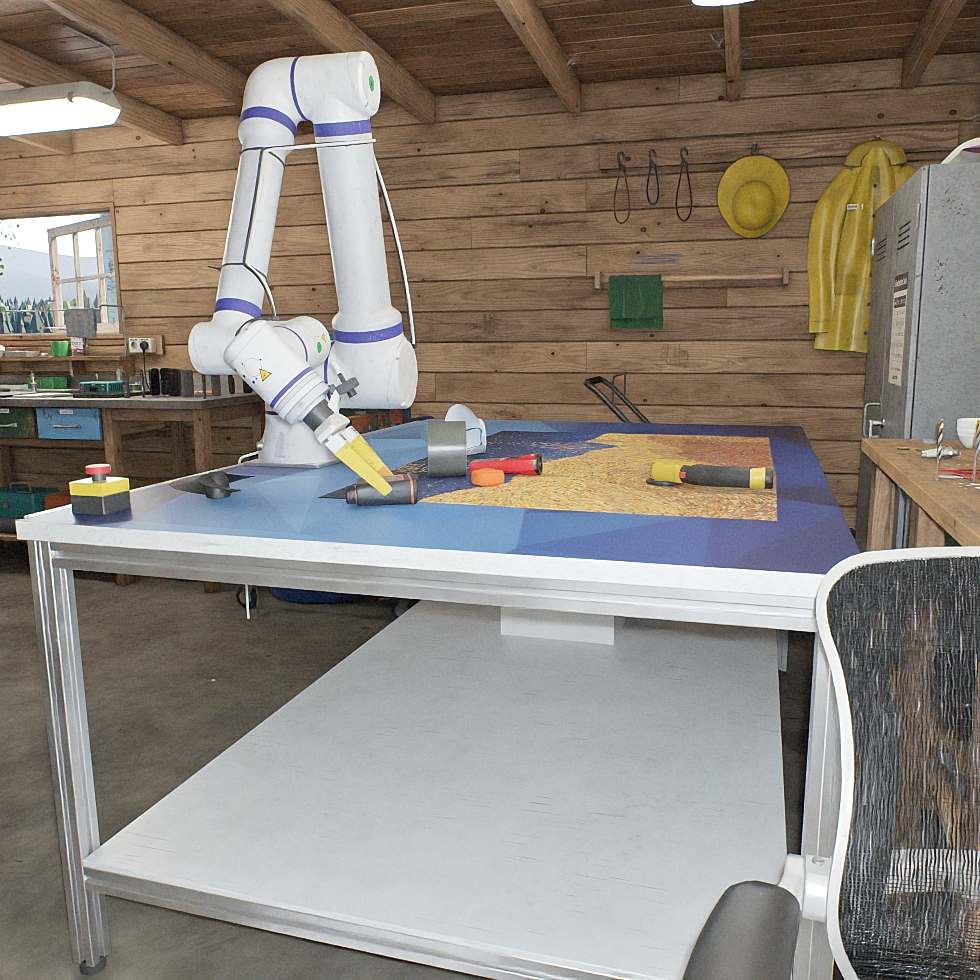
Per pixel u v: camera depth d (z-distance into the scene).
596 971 1.254
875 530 2.123
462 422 1.807
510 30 3.127
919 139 3.368
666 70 3.542
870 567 0.930
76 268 5.004
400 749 1.927
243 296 1.637
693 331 3.745
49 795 2.191
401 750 1.922
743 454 2.149
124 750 2.435
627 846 1.549
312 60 1.713
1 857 1.924
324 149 1.764
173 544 1.333
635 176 3.705
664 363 3.801
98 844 1.554
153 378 4.143
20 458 4.847
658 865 1.492
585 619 2.588
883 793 0.823
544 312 3.908
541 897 1.409
